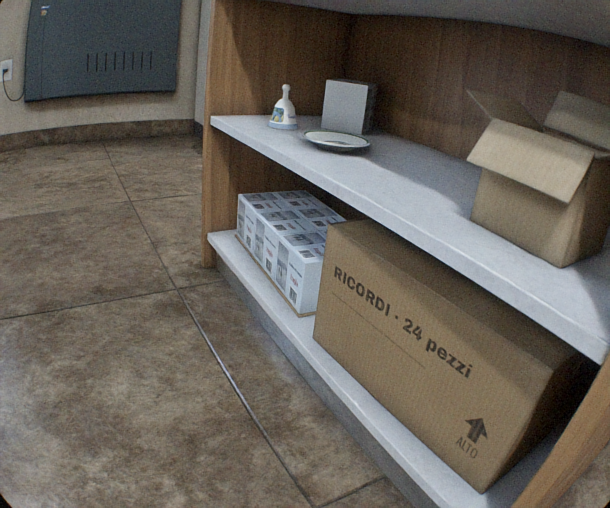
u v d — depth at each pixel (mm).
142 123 2381
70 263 1062
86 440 589
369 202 522
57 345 774
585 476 581
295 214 950
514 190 436
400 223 481
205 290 1027
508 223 449
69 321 848
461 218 502
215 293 1021
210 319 926
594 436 327
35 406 622
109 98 2224
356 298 622
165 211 1439
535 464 510
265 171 1092
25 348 745
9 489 448
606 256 450
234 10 872
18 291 911
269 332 897
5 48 1757
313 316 803
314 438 665
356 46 1029
